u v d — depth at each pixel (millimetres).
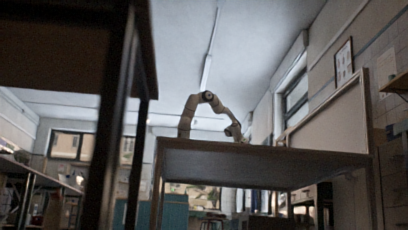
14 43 1175
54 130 11499
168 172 3296
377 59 3578
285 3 5152
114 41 820
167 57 6977
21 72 1398
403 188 2208
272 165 2670
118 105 792
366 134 2288
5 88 9064
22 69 1370
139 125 1478
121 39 823
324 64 4939
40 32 1097
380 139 3228
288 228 2485
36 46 1185
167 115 10418
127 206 1382
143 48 1150
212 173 3188
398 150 2325
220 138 11560
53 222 1005
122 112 881
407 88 2999
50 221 1005
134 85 1448
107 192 751
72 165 11043
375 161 2584
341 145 2713
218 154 2434
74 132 11528
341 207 3046
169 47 6596
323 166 2582
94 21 953
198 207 10481
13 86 1548
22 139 10300
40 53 1232
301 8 5237
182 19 5708
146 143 11422
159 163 2142
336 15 4677
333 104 2919
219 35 6088
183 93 8706
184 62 7132
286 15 5424
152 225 2037
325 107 3074
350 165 2446
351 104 2613
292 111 6772
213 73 7525
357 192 2800
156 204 2064
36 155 11063
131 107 9953
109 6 873
